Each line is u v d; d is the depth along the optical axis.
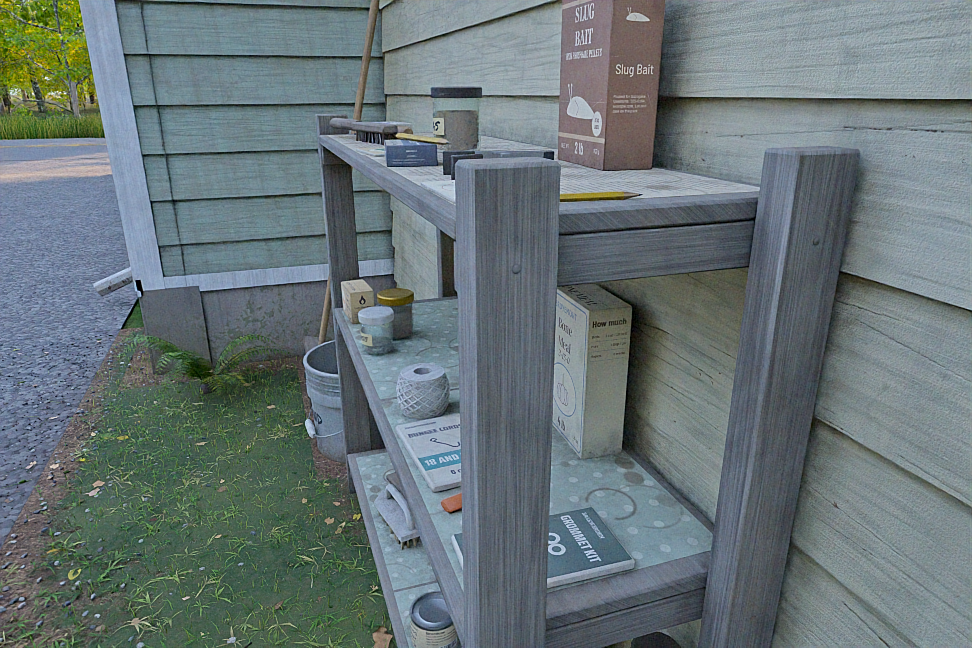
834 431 0.583
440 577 0.670
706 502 0.774
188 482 1.726
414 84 1.882
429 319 1.422
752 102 0.633
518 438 0.493
